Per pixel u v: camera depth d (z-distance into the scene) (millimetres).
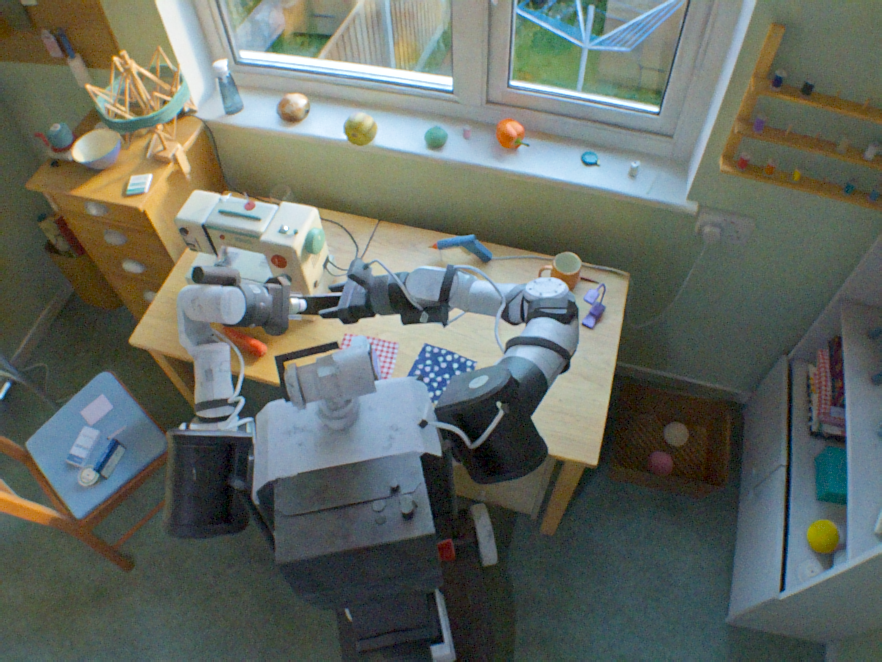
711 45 1443
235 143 2001
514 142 1750
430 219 2051
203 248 1647
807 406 1889
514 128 1731
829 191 1446
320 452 859
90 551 2111
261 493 838
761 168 1487
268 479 832
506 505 2117
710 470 2193
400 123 1860
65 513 1765
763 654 1888
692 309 2042
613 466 2092
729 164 1494
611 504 2186
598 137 1778
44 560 2088
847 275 1709
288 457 856
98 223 1909
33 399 2447
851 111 1249
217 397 1147
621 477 2167
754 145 1470
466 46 1652
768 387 2075
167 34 1688
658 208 1733
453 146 1799
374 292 1291
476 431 908
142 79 1709
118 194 1735
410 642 1028
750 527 1916
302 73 1895
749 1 1249
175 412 2410
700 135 1628
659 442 2299
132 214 1809
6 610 1985
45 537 2135
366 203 2074
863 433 1473
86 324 2645
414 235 1896
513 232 1991
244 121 1889
